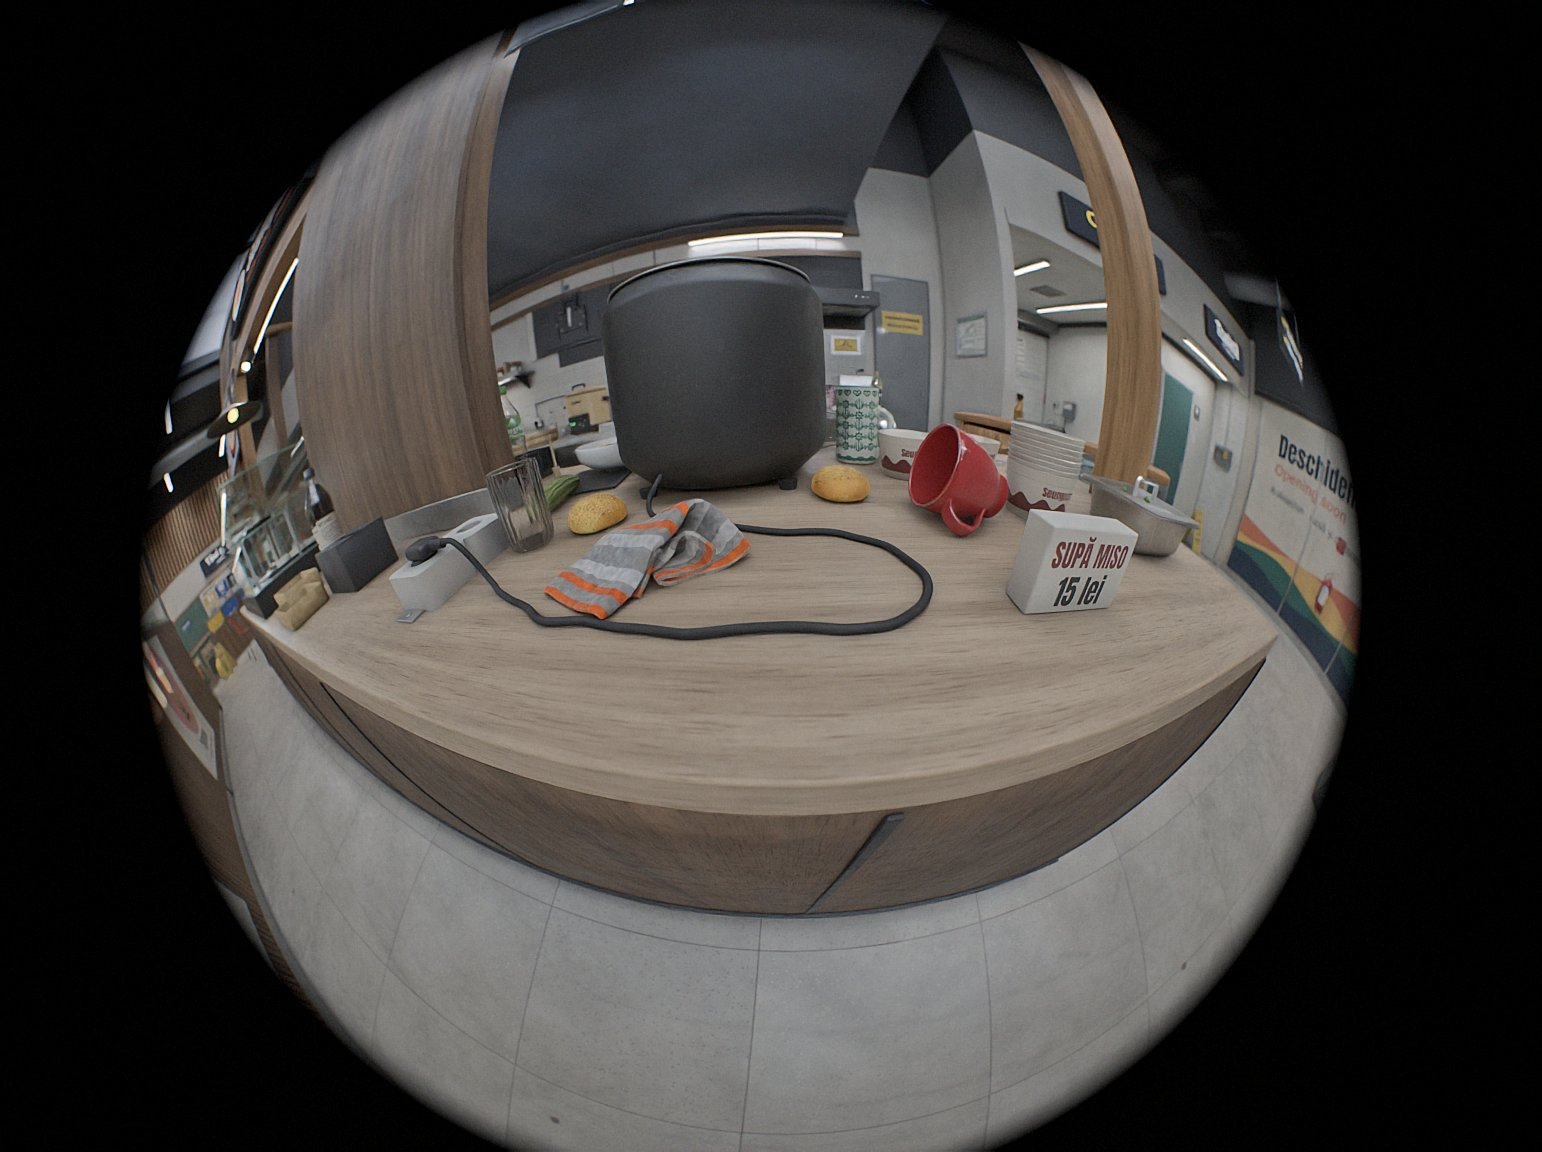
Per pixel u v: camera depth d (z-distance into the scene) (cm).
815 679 17.3
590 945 52.1
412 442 41.9
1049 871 52.5
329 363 26.9
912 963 44.7
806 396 38.5
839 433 55.8
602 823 18.9
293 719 84.5
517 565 32.4
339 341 24.8
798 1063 24.8
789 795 13.1
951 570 25.3
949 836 17.9
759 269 27.9
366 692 15.9
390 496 48.2
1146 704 10.8
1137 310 18.6
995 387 160.3
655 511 41.7
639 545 25.3
